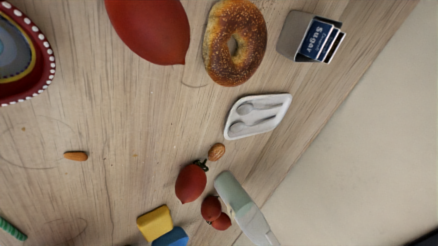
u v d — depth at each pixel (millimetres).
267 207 570
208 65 220
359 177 365
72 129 199
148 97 224
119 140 240
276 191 535
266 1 229
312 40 252
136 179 305
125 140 245
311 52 257
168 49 136
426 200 294
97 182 264
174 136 290
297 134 416
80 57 164
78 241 325
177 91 241
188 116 280
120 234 385
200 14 197
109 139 231
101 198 289
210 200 465
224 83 242
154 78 213
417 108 291
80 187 254
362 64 308
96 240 352
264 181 512
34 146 190
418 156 296
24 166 197
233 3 189
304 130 402
